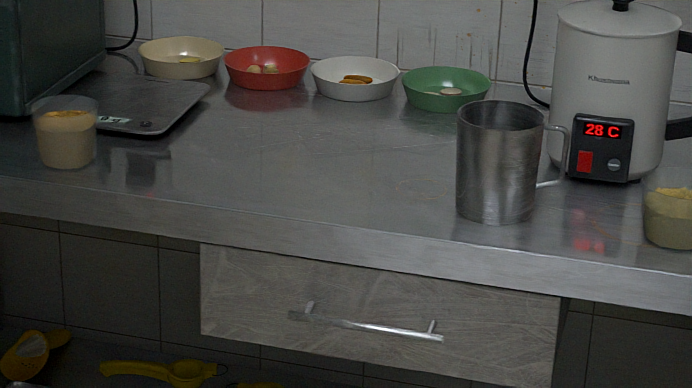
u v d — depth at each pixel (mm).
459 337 1701
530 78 2178
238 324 1782
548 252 1626
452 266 1658
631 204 1762
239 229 1718
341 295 1723
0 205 1802
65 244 2547
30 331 2471
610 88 1756
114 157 1852
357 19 2217
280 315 1759
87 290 2575
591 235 1673
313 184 1790
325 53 2256
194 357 2570
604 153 1780
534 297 1651
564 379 2377
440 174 1833
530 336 1674
